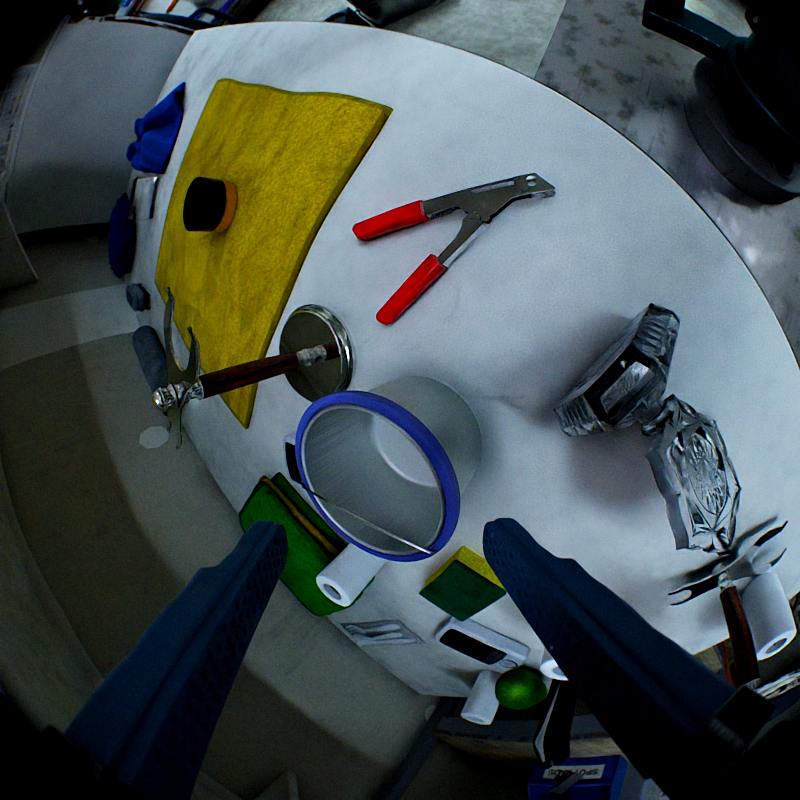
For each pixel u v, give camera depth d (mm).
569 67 160
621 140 118
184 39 275
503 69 131
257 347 311
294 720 282
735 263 105
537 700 223
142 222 458
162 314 458
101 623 202
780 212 104
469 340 205
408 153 183
